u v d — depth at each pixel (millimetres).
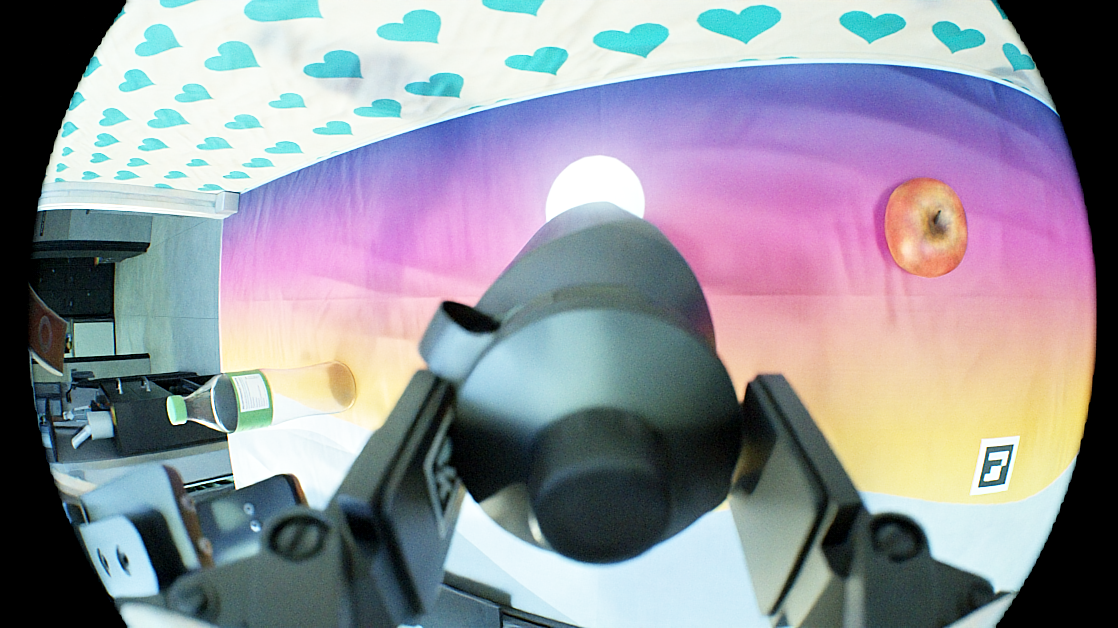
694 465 81
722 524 369
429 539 72
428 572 70
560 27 318
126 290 3711
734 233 365
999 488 250
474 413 82
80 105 203
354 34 302
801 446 66
